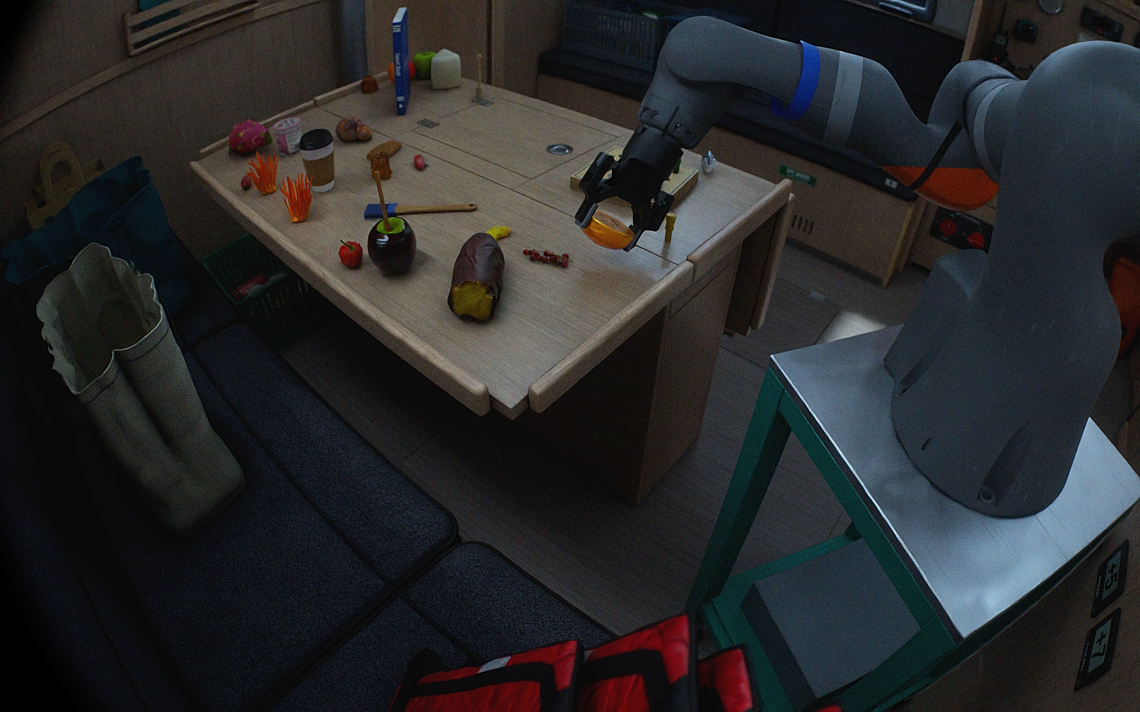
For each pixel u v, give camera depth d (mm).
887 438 609
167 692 504
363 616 724
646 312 840
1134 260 2083
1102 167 354
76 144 1113
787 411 681
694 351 1277
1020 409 491
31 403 711
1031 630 580
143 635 587
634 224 919
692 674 333
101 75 1093
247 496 811
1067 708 377
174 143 1419
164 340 632
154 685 482
